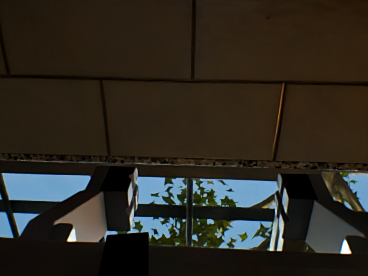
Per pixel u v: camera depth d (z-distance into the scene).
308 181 0.126
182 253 0.085
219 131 0.417
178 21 0.361
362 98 0.391
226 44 0.369
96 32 0.369
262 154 0.429
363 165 0.431
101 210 0.122
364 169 0.434
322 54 0.370
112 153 0.437
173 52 0.375
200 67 0.382
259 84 0.388
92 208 0.118
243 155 0.431
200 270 0.080
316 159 0.429
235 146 0.425
